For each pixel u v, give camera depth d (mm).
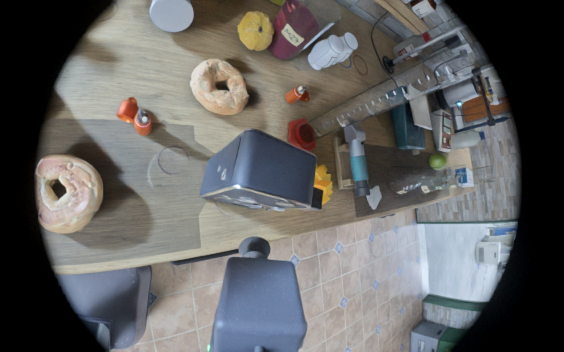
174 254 273
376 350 1788
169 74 299
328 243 1623
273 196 193
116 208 244
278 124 395
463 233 3451
